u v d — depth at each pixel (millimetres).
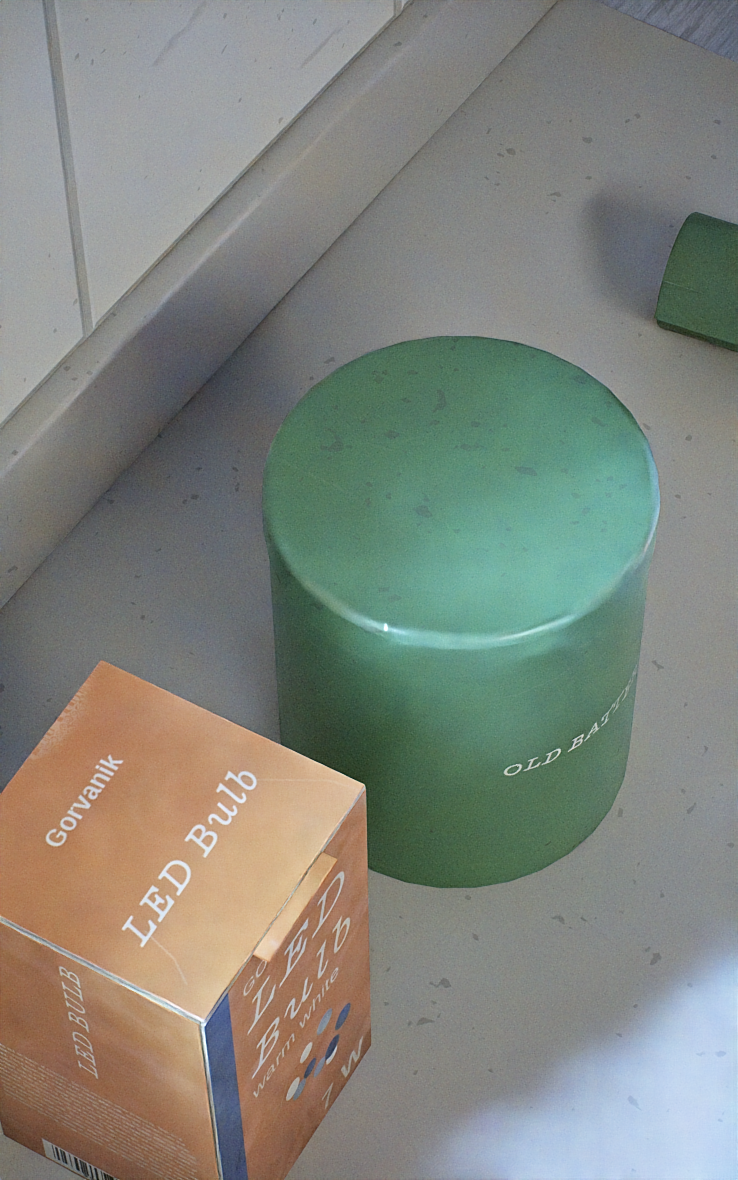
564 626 662
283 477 686
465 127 907
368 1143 705
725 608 797
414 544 674
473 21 890
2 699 783
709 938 737
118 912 608
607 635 682
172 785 626
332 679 690
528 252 876
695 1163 700
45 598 803
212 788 626
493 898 745
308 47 824
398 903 745
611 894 745
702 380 845
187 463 830
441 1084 714
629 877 748
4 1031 654
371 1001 728
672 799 762
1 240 728
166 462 830
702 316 830
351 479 685
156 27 745
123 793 625
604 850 753
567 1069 716
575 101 914
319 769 628
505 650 661
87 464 805
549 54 927
